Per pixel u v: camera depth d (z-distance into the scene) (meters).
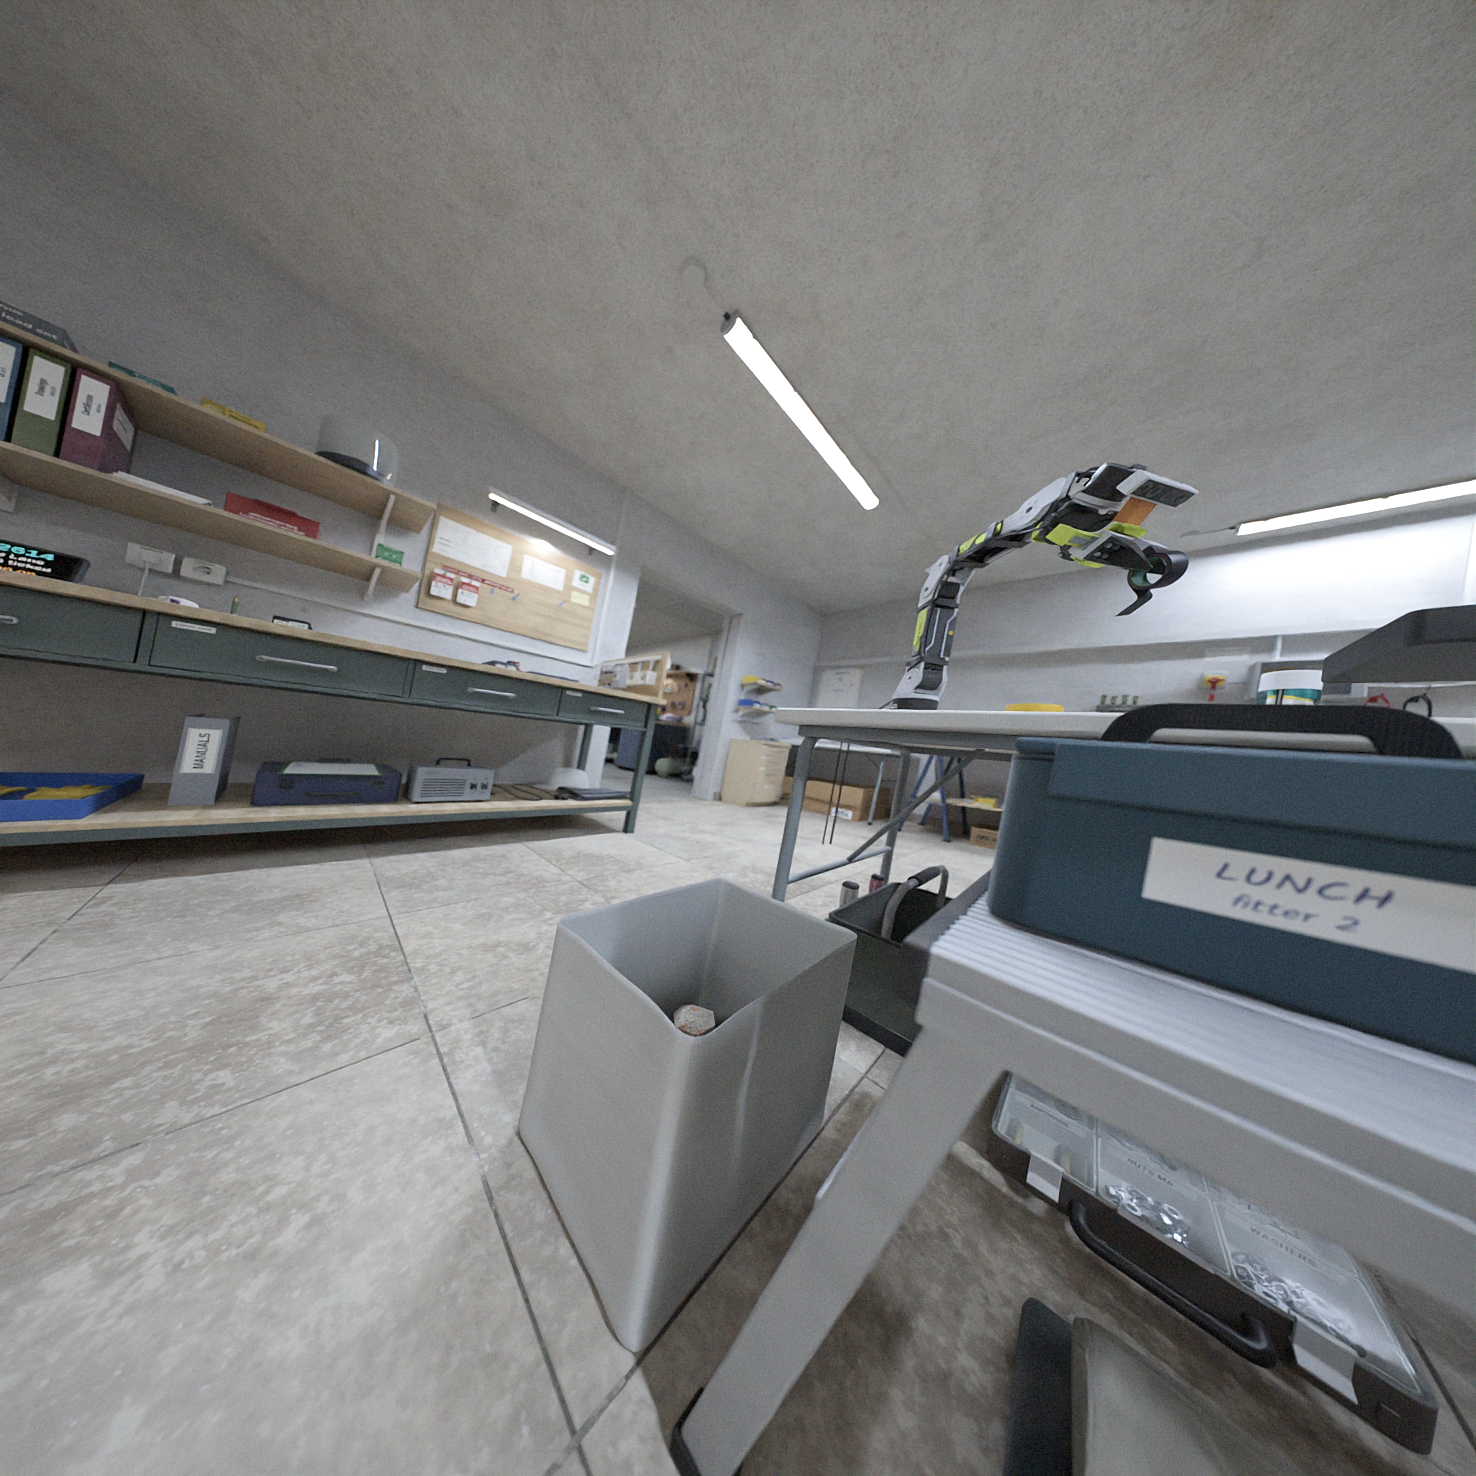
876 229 1.081
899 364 1.439
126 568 1.207
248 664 0.977
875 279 1.193
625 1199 0.316
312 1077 0.486
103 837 0.863
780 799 3.397
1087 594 2.655
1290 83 0.796
